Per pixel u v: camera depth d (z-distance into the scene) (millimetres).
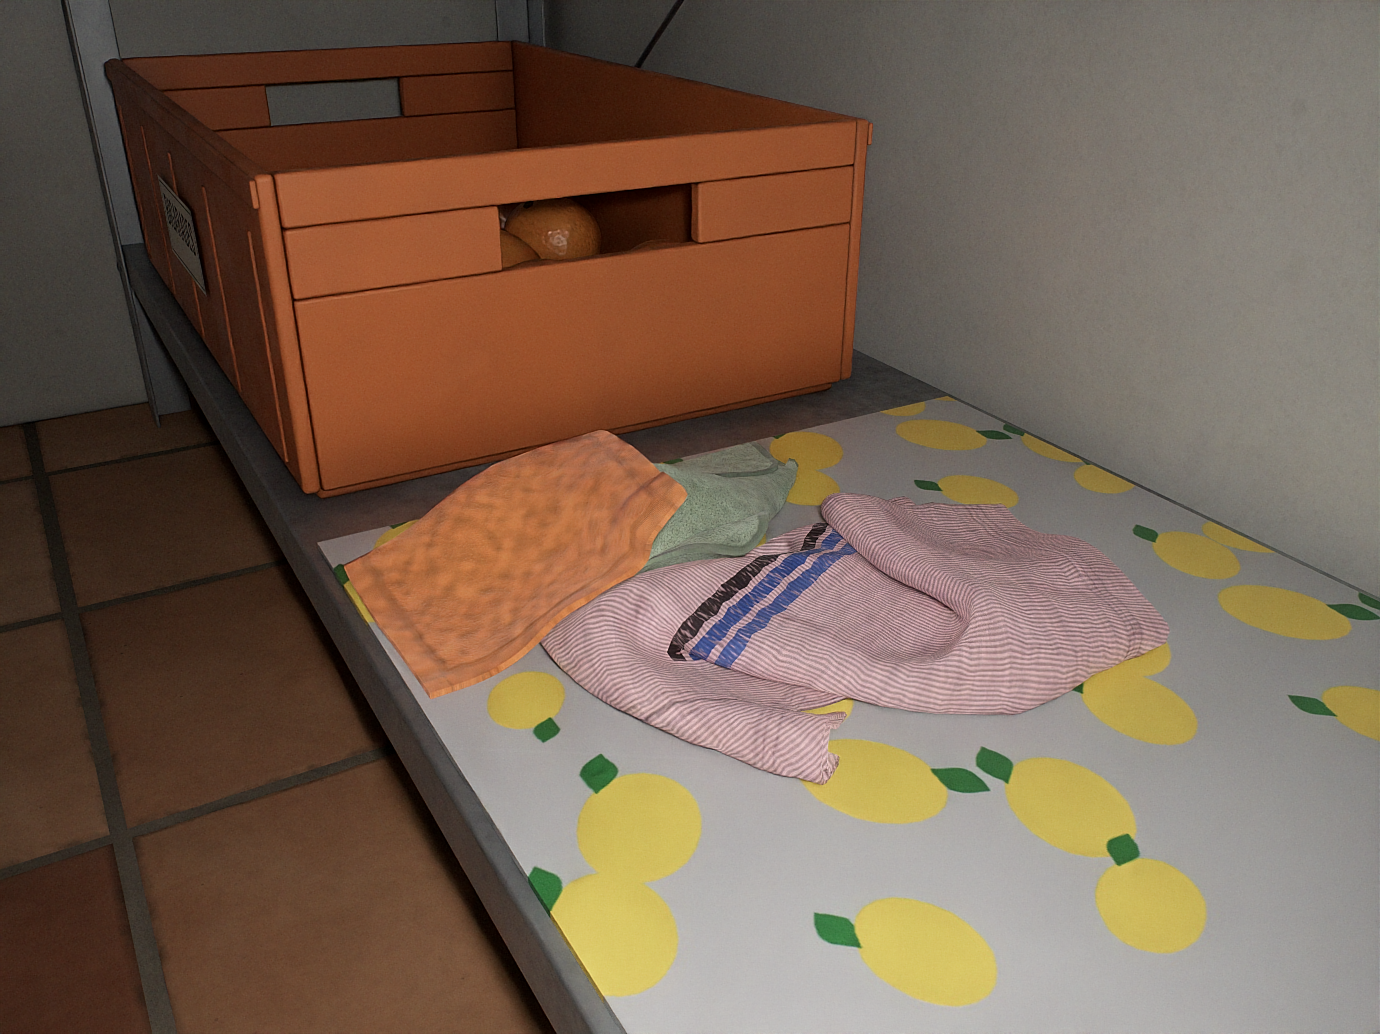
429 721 425
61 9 971
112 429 1074
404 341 568
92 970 528
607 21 1035
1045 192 650
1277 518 571
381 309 556
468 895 570
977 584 441
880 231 779
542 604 471
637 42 999
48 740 674
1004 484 603
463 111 1028
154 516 922
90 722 691
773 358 685
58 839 603
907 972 325
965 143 694
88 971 528
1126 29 582
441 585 492
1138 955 331
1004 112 662
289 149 968
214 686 721
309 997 517
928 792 392
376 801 630
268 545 882
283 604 807
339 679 729
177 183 708
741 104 744
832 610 461
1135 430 634
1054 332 668
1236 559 535
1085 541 510
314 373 552
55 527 907
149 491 962
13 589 823
